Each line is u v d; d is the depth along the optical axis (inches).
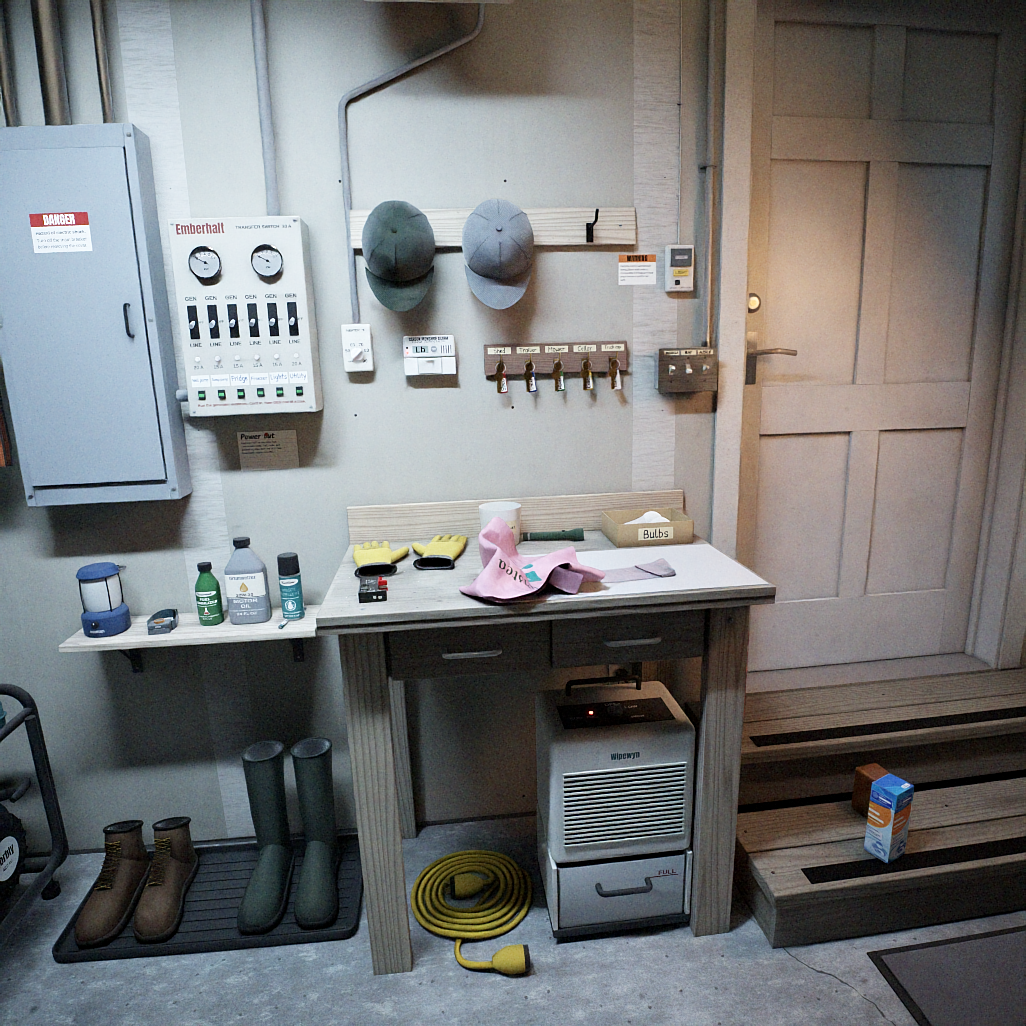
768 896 59.75
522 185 65.41
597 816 59.78
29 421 61.29
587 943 62.64
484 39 62.17
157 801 75.33
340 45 60.96
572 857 60.48
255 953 62.36
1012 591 81.20
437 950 62.38
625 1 62.72
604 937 63.25
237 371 62.18
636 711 61.79
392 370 67.91
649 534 65.97
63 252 58.54
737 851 68.17
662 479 73.53
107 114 58.31
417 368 66.92
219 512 69.07
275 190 60.99
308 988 58.59
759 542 82.09
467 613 51.04
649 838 60.95
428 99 62.80
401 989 58.36
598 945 62.37
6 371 60.41
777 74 70.49
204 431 67.16
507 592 51.57
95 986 58.78
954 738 71.25
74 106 59.58
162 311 62.58
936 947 59.58
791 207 73.73
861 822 67.33
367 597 52.57
